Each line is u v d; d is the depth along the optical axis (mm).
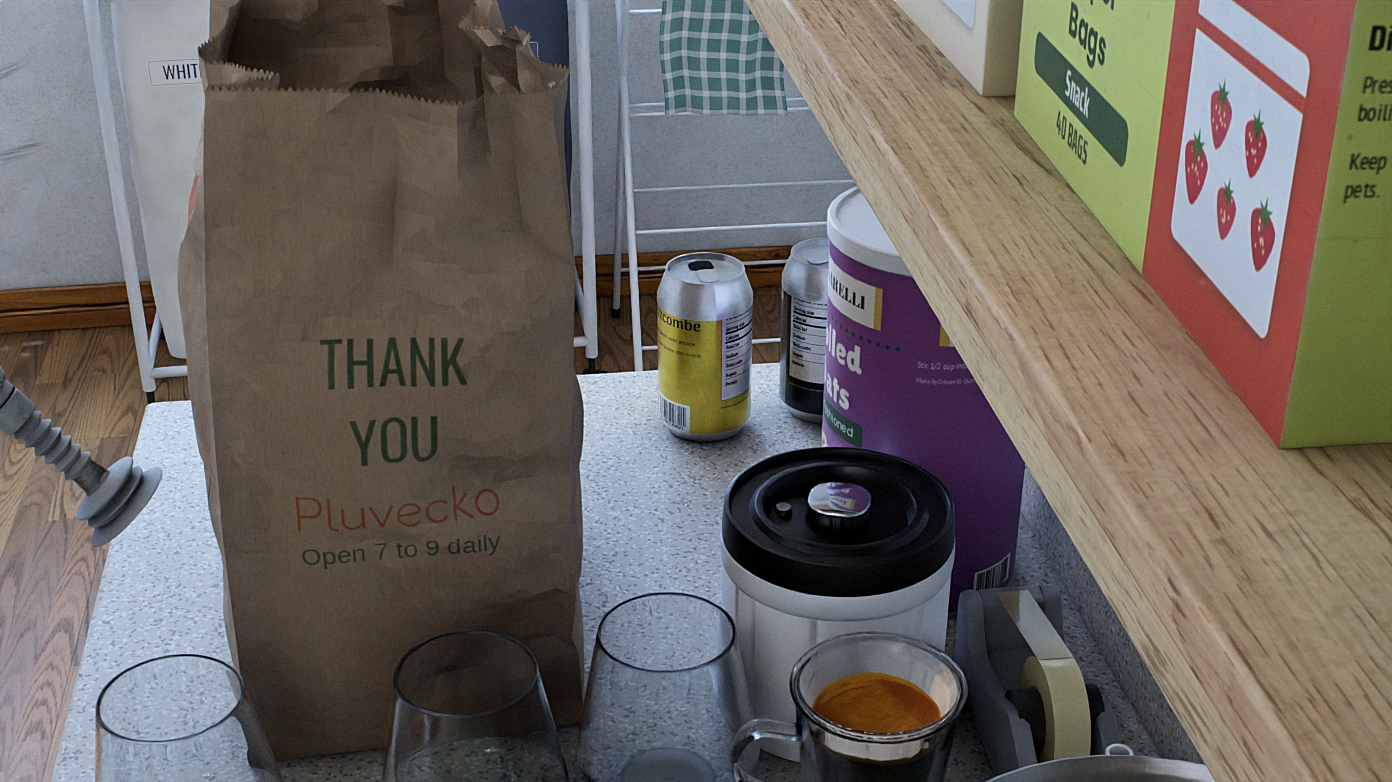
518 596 919
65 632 2570
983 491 1041
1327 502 324
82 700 980
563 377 882
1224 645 284
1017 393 380
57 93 3231
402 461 865
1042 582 1115
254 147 808
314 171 818
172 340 3064
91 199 3341
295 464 857
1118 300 398
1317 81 314
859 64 545
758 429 1277
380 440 857
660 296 1217
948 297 429
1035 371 369
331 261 829
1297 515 319
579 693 967
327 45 1067
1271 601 295
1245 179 348
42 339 3403
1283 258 333
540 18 2918
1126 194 417
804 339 1251
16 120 3239
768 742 958
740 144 3547
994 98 520
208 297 827
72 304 3422
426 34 1080
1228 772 283
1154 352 376
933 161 472
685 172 3554
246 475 863
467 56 1082
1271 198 337
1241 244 352
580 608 999
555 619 947
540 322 861
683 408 1240
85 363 3319
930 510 948
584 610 1074
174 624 1047
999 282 405
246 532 873
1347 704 271
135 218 3377
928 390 999
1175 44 380
